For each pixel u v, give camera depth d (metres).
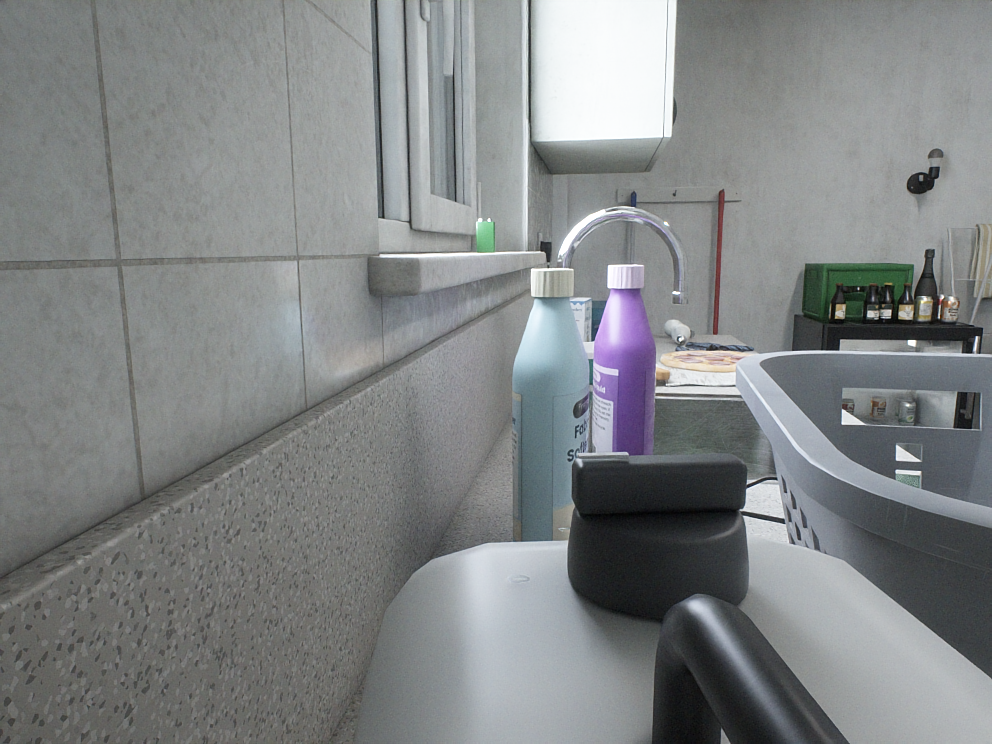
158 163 0.270
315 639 0.388
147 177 0.263
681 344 2.084
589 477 0.138
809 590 0.142
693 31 3.245
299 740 0.370
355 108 0.482
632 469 0.139
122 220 0.250
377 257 0.514
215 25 0.307
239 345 0.333
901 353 0.606
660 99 1.565
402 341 0.607
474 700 0.110
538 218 1.872
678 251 1.073
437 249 1.293
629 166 2.125
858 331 2.857
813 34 3.169
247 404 0.341
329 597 0.407
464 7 1.444
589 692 0.110
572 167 2.139
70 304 0.226
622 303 0.724
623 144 1.679
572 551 0.143
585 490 0.139
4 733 0.184
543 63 1.591
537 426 0.584
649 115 1.575
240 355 0.334
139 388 0.261
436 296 0.729
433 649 0.128
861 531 0.307
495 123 1.573
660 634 0.094
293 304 0.390
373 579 0.488
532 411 0.584
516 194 1.593
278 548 0.341
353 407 0.441
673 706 0.092
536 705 0.107
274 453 0.335
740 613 0.084
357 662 0.458
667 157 3.359
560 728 0.101
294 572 0.360
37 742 0.195
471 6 1.463
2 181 0.200
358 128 0.488
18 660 0.188
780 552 0.159
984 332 3.050
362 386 0.477
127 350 0.254
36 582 0.196
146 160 0.263
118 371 0.249
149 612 0.243
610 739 0.099
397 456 0.540
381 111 1.040
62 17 0.221
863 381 0.604
